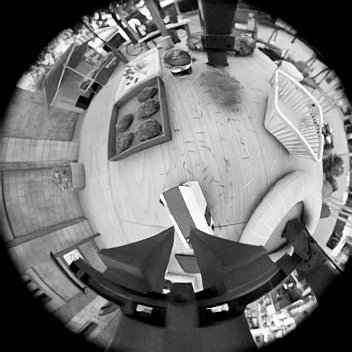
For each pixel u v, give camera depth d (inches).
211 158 6.56
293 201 2.89
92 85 72.65
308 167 2.87
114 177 9.95
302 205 3.37
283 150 4.31
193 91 6.24
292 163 3.98
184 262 7.66
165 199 5.27
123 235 60.06
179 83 6.48
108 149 8.34
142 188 8.61
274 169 4.91
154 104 6.87
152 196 8.33
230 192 6.33
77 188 69.15
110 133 8.43
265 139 4.93
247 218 5.96
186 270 7.76
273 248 4.68
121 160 9.30
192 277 7.81
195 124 6.63
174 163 7.43
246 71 3.65
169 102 7.05
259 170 5.44
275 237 4.75
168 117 7.09
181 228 5.15
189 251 7.79
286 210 3.16
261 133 4.99
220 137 6.19
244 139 5.60
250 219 5.27
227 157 6.19
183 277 8.01
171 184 7.66
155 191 8.18
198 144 6.74
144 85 6.76
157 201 8.22
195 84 6.04
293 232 2.83
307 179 2.18
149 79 6.01
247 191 5.89
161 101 5.96
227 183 6.36
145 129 6.98
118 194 9.96
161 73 6.57
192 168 7.05
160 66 6.43
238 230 6.23
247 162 5.70
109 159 8.19
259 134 5.08
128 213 9.71
